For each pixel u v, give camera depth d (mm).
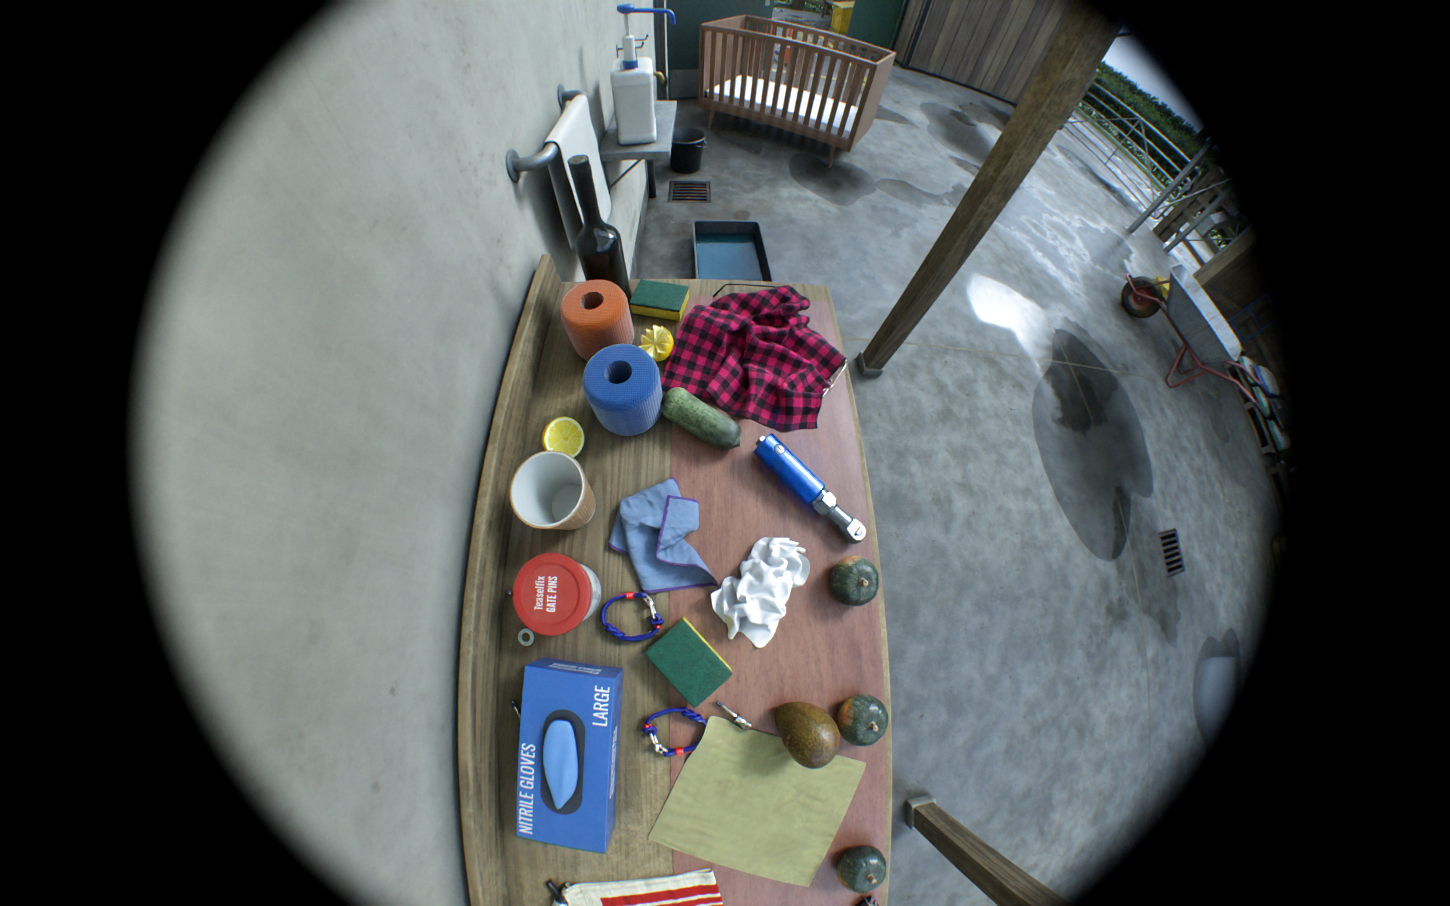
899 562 1375
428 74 264
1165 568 1358
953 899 801
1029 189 2835
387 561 301
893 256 2079
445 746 332
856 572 470
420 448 364
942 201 2442
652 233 2032
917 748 1091
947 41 3720
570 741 354
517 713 411
